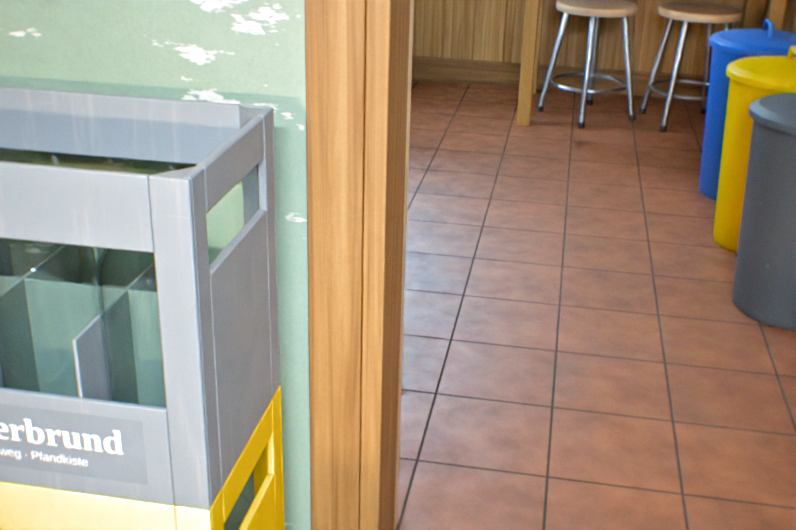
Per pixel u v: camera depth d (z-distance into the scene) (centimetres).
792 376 214.8
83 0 90.9
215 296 75.0
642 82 439.2
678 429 194.2
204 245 71.5
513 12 437.4
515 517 167.8
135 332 84.9
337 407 102.9
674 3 394.4
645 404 202.4
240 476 86.0
